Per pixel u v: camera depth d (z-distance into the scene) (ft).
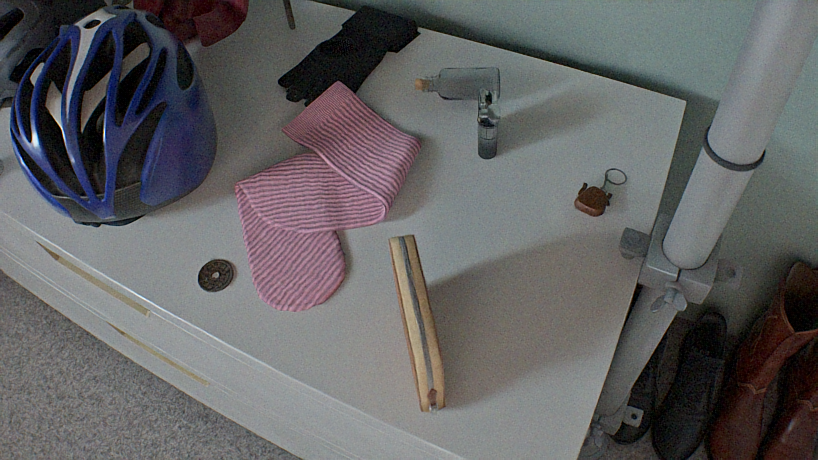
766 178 2.768
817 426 3.050
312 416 2.073
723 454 3.109
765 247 3.074
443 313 1.918
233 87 2.653
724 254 3.254
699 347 3.601
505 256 2.045
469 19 2.926
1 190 2.319
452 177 2.275
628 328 2.270
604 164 2.284
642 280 1.912
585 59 2.788
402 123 2.465
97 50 2.038
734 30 2.341
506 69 2.651
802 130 2.496
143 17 2.208
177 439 3.430
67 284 2.619
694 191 1.634
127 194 2.003
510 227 2.120
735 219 3.040
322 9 3.000
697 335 3.649
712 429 3.275
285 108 2.551
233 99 2.603
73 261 2.147
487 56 2.712
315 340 1.872
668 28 2.480
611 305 1.905
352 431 1.965
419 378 1.518
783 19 1.163
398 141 2.351
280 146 2.411
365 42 2.727
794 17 1.145
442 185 2.252
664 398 3.455
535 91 2.555
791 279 3.028
